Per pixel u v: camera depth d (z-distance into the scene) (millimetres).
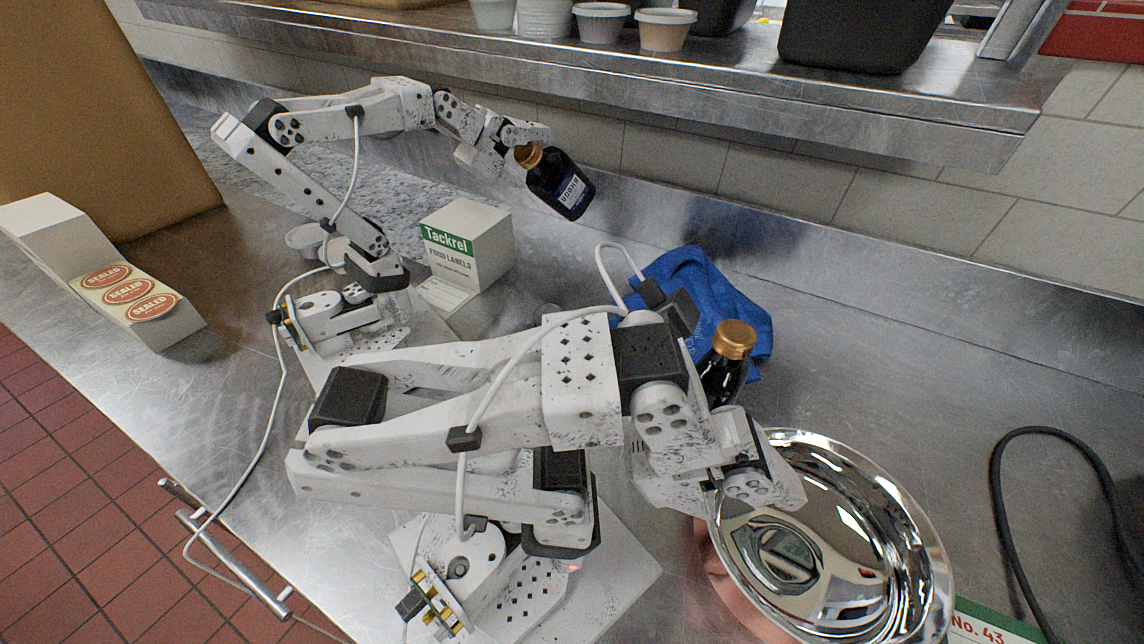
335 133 325
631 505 370
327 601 316
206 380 466
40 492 1294
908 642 250
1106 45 351
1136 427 433
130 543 1191
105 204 623
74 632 1042
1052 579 331
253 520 358
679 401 151
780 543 347
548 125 669
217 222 708
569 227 707
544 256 645
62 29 532
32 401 1537
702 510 259
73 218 500
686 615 312
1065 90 382
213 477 385
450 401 170
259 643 1030
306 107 338
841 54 373
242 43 931
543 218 728
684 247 590
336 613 311
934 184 470
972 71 391
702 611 314
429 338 490
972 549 347
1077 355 470
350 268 432
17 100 522
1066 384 473
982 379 477
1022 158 422
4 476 1330
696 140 570
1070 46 361
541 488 220
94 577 1129
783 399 455
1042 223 444
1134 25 339
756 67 395
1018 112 318
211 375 471
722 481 218
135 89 605
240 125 290
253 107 313
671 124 574
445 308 553
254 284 589
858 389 465
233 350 499
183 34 1023
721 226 590
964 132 340
